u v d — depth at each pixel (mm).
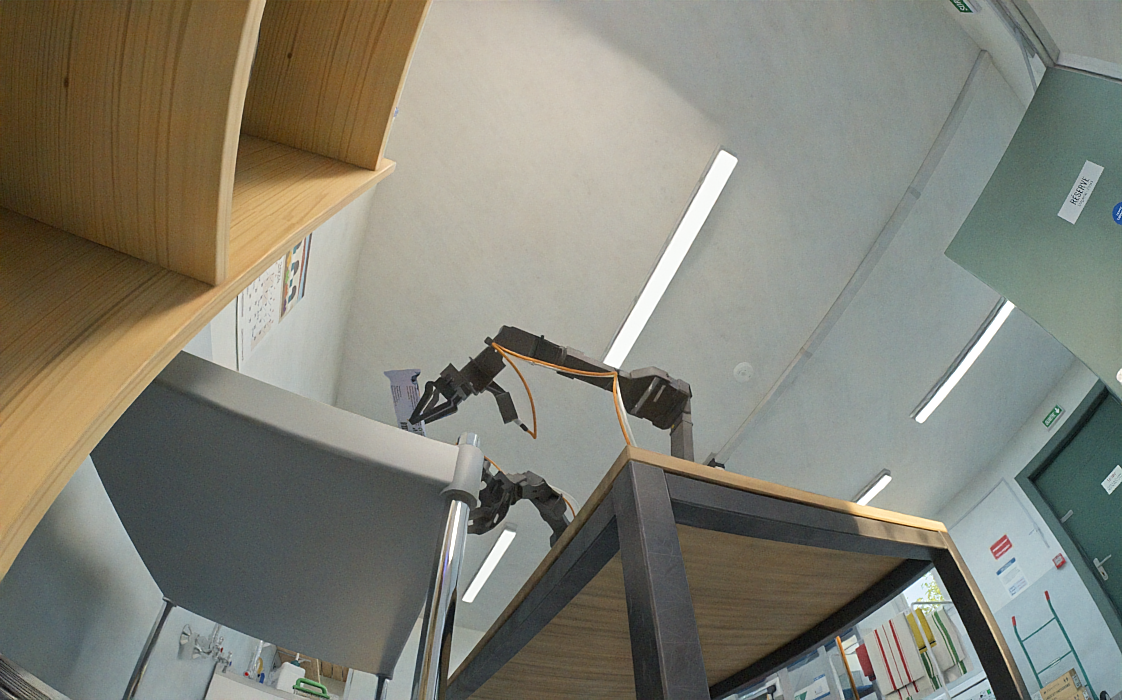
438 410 713
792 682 3383
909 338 2203
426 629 305
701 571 411
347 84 442
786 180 1745
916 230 1832
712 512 310
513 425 2527
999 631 296
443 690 272
